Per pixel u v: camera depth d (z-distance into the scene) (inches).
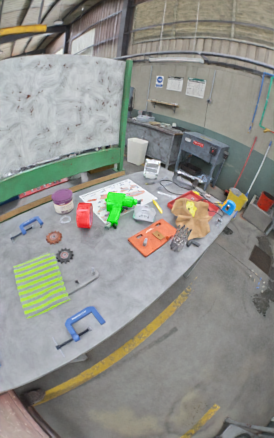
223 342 38.85
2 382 7.70
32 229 25.69
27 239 23.94
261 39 35.32
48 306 16.31
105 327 16.06
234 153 97.03
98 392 26.75
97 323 16.31
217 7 34.62
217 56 64.59
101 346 37.98
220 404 21.43
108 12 92.98
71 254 22.69
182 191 39.90
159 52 89.15
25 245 22.99
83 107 27.57
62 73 20.01
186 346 38.99
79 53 174.32
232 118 85.56
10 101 17.53
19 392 20.24
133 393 27.41
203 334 41.80
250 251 70.85
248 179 96.41
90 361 33.93
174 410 22.48
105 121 33.07
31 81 17.60
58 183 36.90
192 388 27.85
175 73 96.79
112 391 27.49
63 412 19.41
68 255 22.43
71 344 13.89
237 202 93.23
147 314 47.20
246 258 67.23
